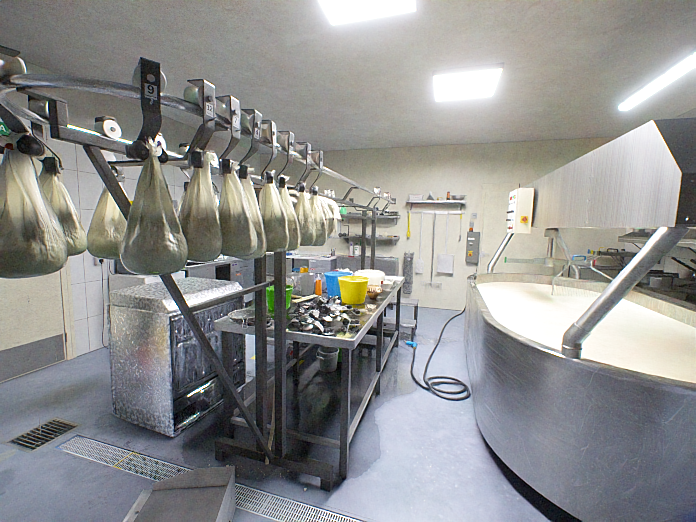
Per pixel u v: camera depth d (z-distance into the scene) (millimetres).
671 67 2627
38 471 1828
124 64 2844
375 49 2508
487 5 1983
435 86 3044
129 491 1707
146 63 700
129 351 2169
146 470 1863
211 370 2400
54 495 1672
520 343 1678
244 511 1605
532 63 2665
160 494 1499
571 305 2970
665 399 1245
